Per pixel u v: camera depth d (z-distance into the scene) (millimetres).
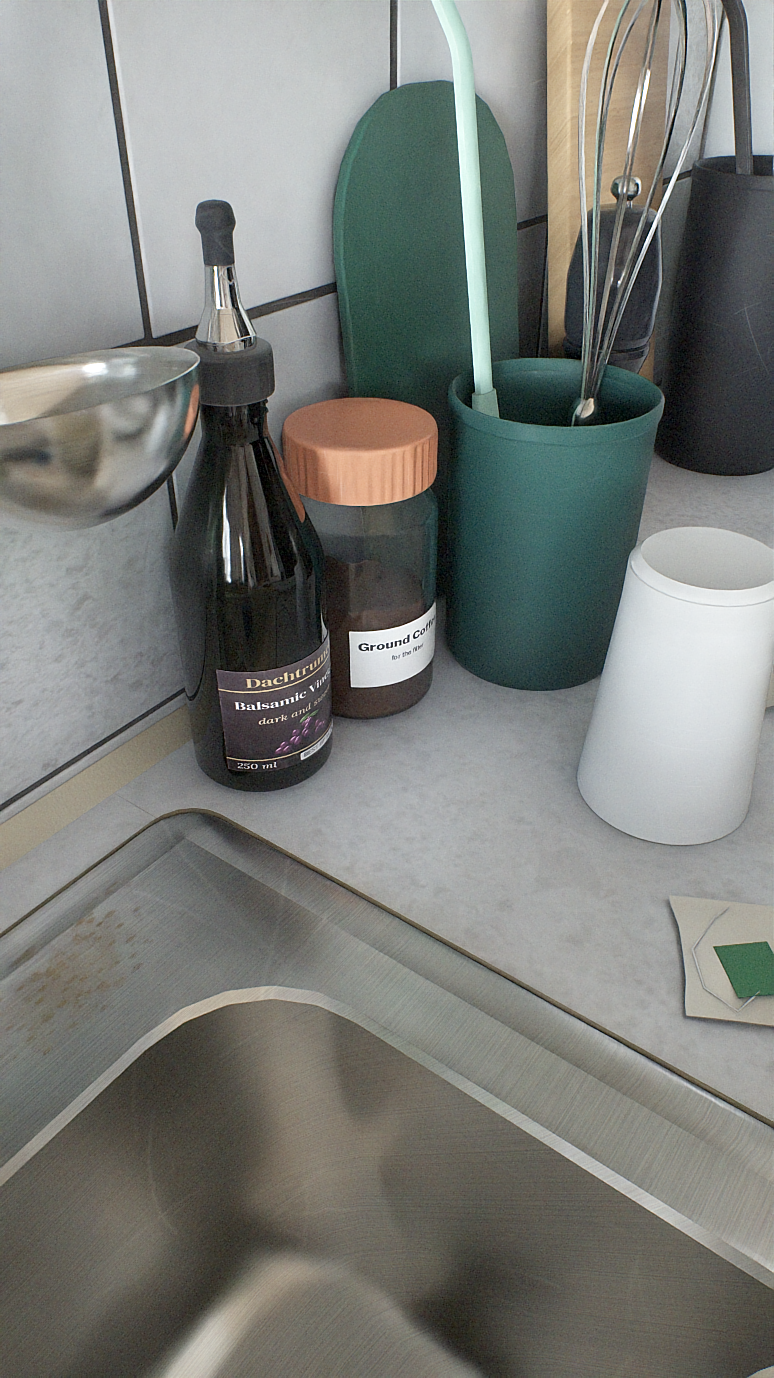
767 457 697
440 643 522
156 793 425
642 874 386
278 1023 347
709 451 693
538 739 455
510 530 438
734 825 403
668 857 393
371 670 443
